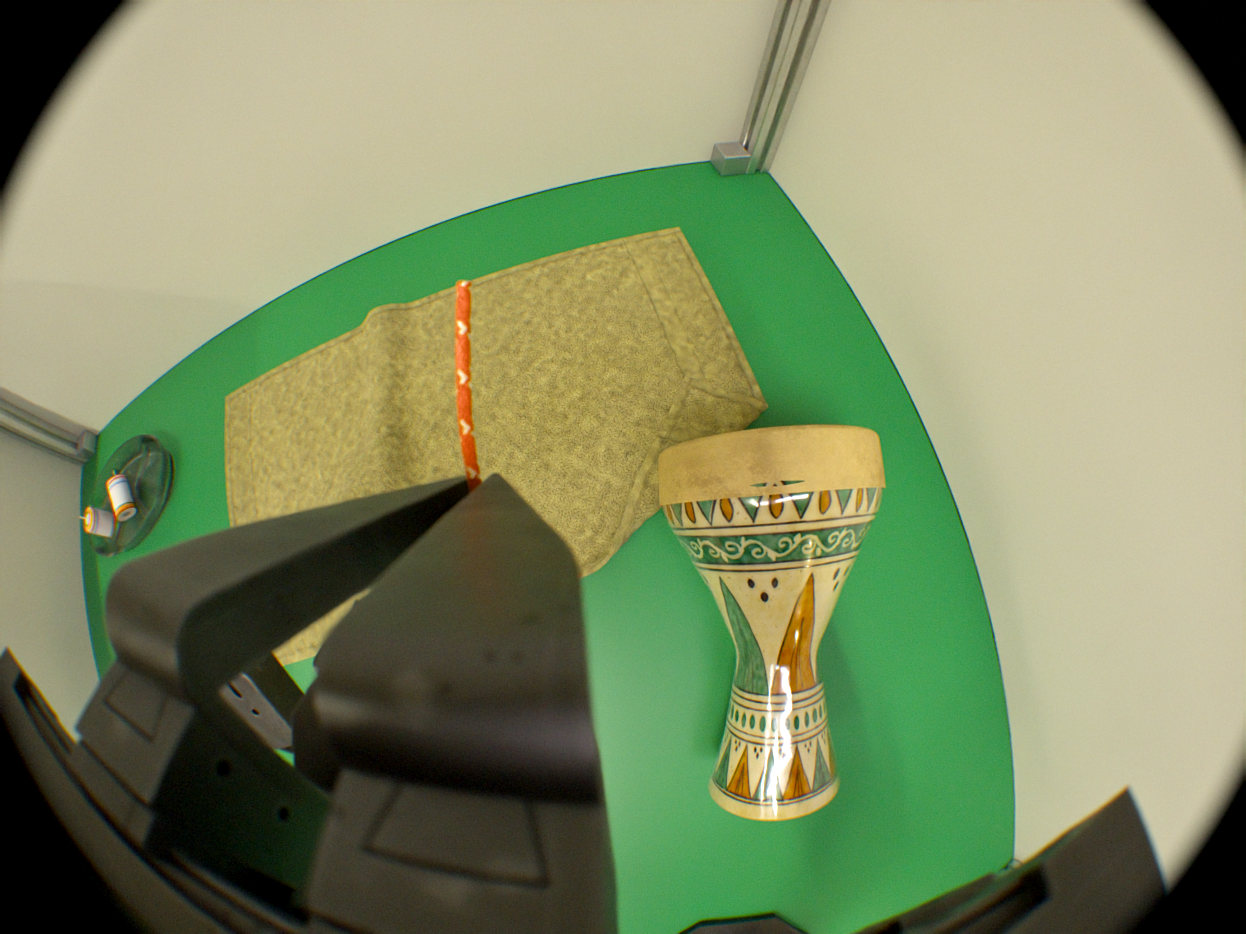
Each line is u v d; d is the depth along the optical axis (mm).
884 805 326
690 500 271
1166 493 151
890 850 308
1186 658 114
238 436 388
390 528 60
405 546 64
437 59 267
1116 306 166
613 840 314
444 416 407
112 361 305
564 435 408
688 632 372
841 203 427
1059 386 246
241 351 420
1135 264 136
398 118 311
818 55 321
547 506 391
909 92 254
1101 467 217
